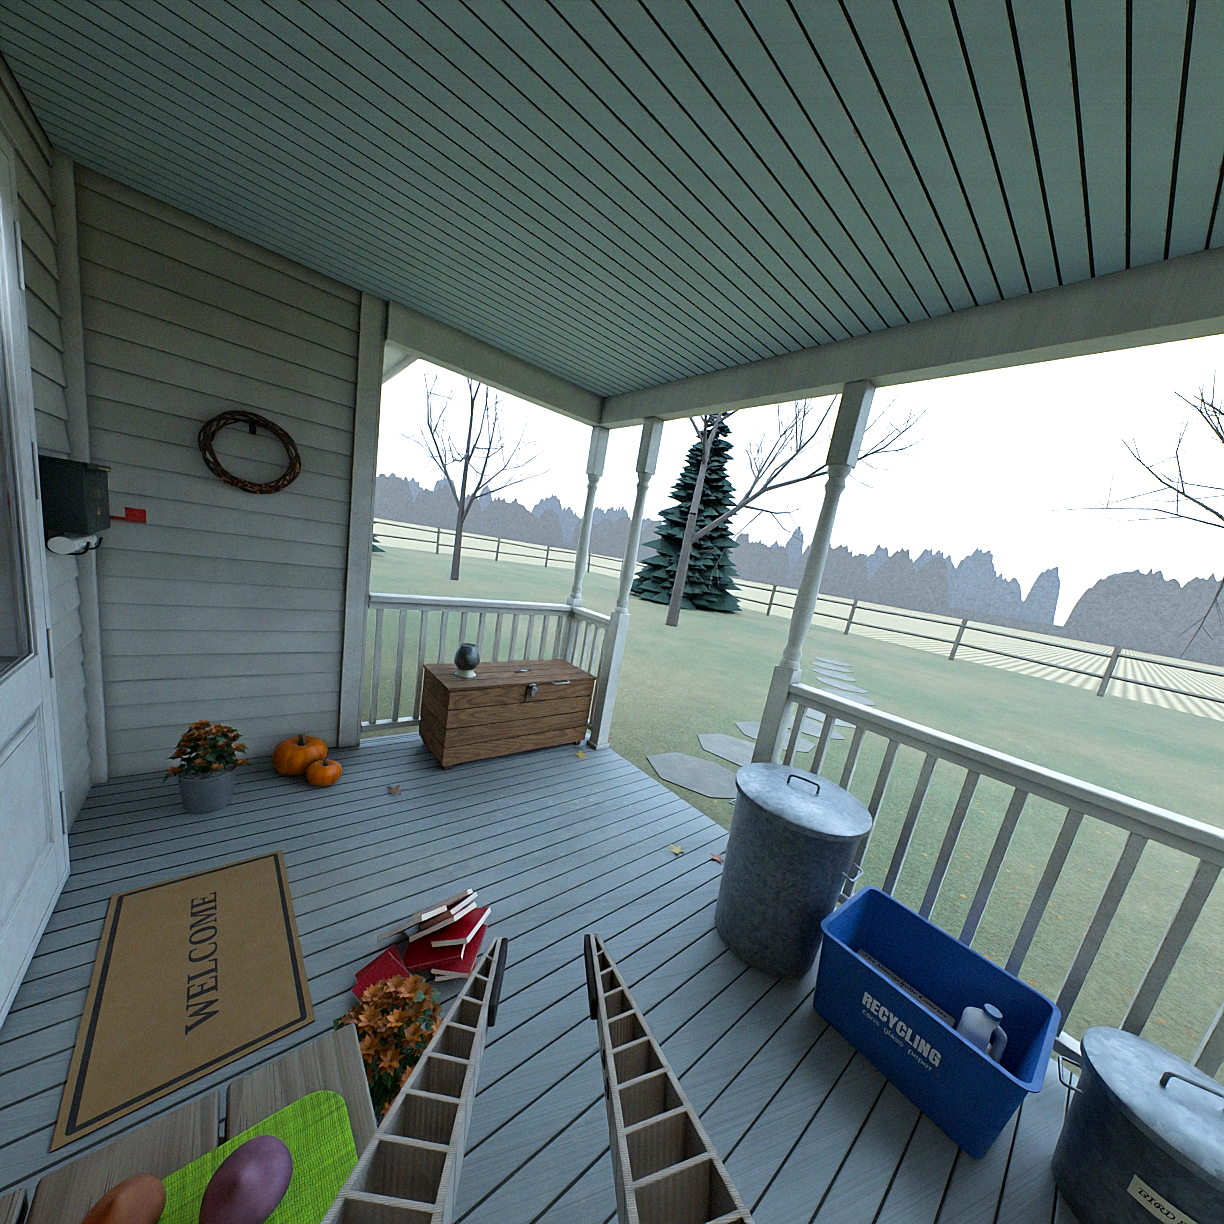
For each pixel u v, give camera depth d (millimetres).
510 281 1773
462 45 931
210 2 931
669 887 1856
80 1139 894
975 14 748
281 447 2030
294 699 2317
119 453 1727
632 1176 87
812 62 856
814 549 1889
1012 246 1202
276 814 1894
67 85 1199
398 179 1334
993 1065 1047
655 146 1086
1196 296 1126
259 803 1944
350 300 2047
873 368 1699
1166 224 1065
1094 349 1309
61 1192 286
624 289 1697
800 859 1413
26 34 1071
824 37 814
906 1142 1120
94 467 1430
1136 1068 1012
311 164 1332
